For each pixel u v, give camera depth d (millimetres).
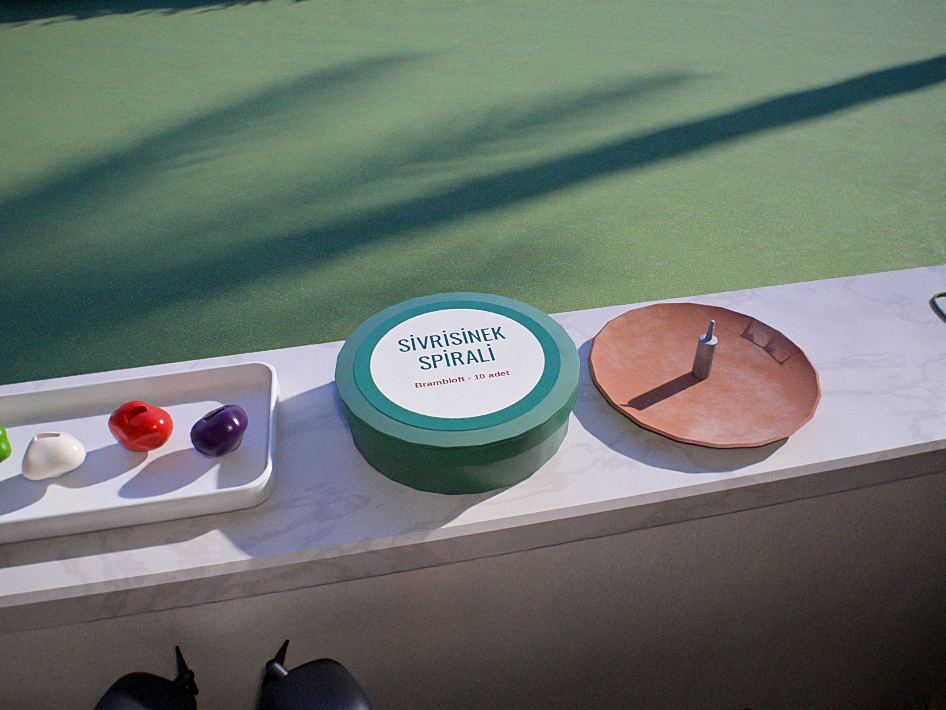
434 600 409
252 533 368
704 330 497
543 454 393
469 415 373
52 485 392
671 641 498
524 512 376
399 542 366
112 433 402
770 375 456
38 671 382
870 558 483
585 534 391
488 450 361
